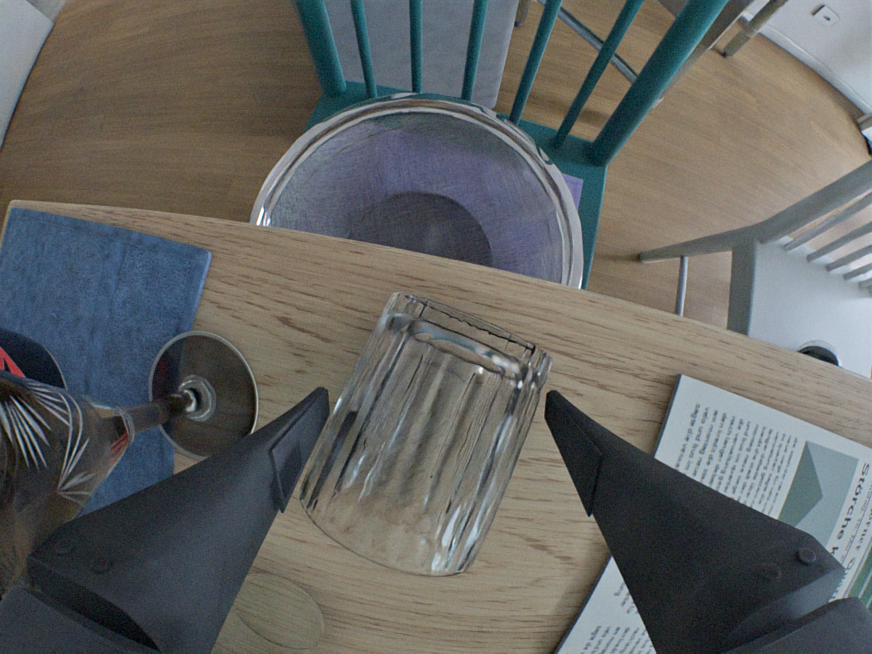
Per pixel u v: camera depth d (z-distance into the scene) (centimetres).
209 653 5.4
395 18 55.3
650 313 20.8
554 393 15.4
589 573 20.7
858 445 20.1
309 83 96.5
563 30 96.5
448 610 20.7
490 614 20.7
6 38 69.3
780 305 50.3
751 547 5.2
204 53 96.7
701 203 96.0
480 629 20.7
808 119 96.2
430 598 20.7
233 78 96.6
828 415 20.7
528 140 37.6
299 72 96.5
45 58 97.3
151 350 20.4
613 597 20.1
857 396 20.7
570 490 20.7
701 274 95.8
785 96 96.3
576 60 96.4
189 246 20.5
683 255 75.2
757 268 50.3
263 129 96.4
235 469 8.6
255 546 8.5
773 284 50.3
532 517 20.7
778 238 46.7
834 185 32.4
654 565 6.6
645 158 96.1
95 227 20.5
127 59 96.9
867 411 20.7
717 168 96.0
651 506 7.4
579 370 20.8
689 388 20.2
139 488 20.4
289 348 20.8
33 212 20.6
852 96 93.2
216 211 96.2
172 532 5.8
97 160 96.6
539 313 20.8
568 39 96.4
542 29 32.3
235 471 8.5
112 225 20.9
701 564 5.3
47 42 97.5
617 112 40.2
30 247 20.6
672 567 6.0
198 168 96.4
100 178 96.5
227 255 20.9
